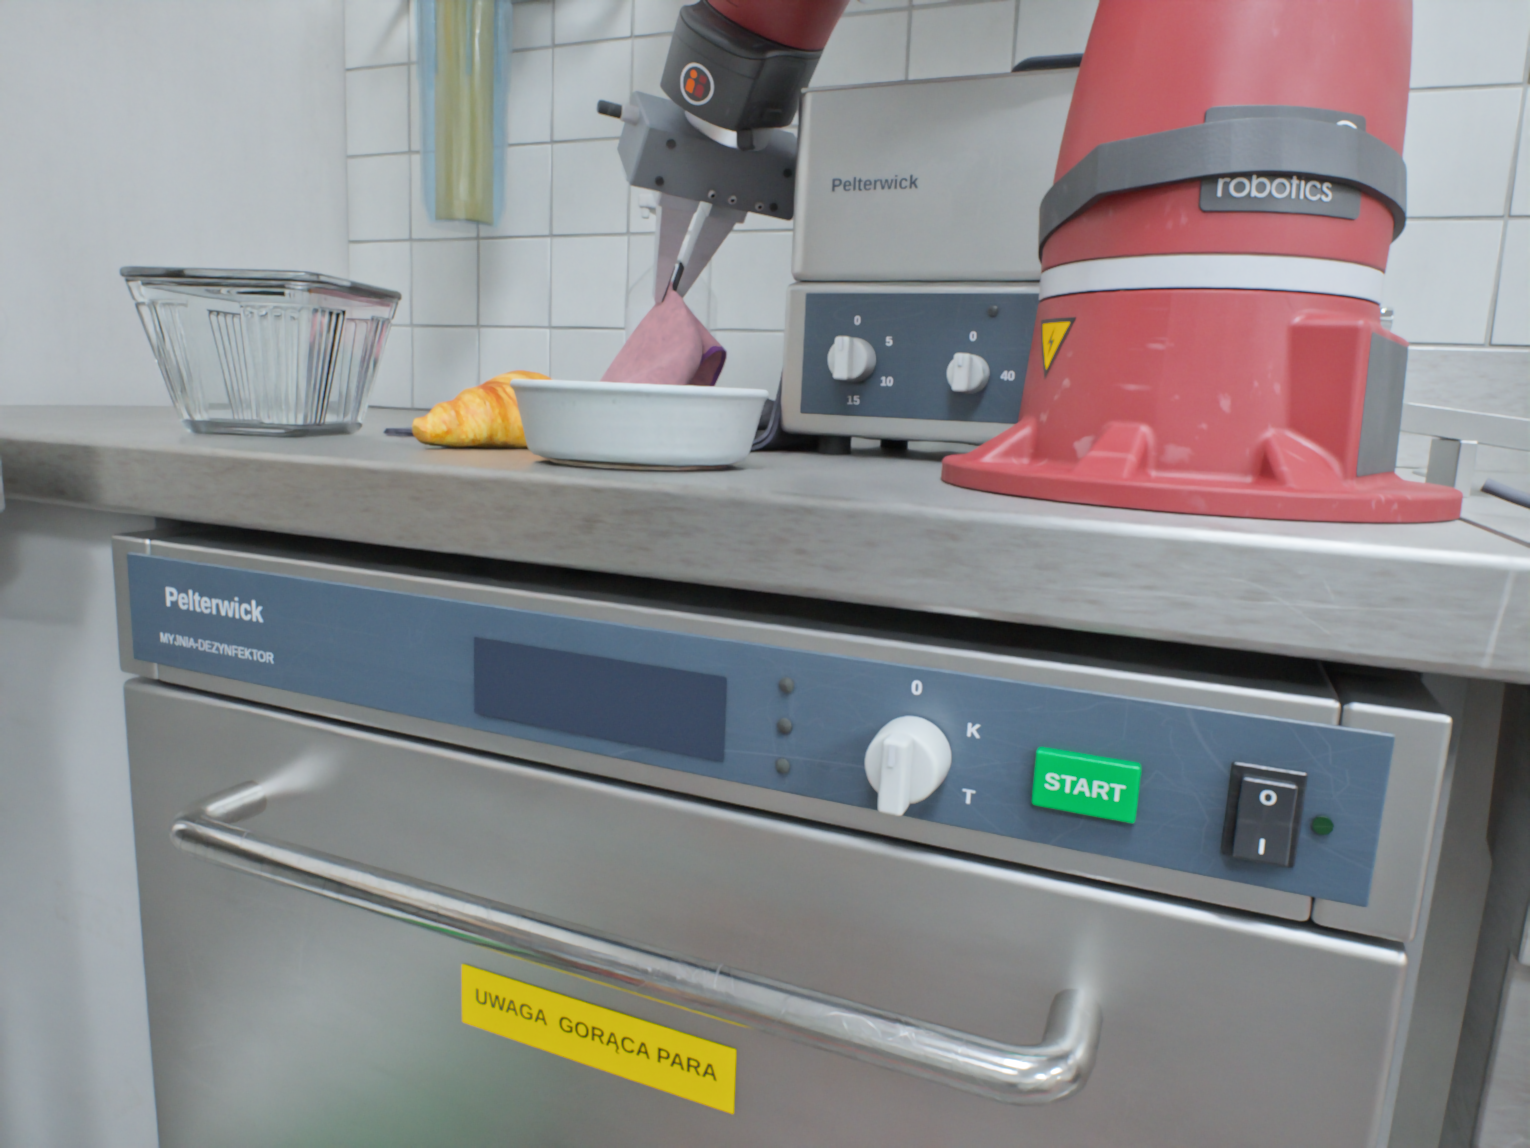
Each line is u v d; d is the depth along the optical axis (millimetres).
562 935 378
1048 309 426
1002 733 351
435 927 398
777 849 394
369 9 1182
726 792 399
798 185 612
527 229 1140
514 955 385
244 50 1083
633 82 1065
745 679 387
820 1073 401
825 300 612
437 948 472
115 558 523
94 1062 648
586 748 421
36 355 922
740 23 599
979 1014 371
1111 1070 354
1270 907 326
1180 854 333
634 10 1054
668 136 647
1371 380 366
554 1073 455
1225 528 315
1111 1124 357
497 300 1169
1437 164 803
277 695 490
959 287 581
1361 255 374
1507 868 336
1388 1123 386
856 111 589
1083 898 350
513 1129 470
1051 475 377
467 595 435
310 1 1153
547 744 430
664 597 422
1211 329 372
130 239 992
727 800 400
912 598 353
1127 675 334
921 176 580
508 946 384
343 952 497
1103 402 394
